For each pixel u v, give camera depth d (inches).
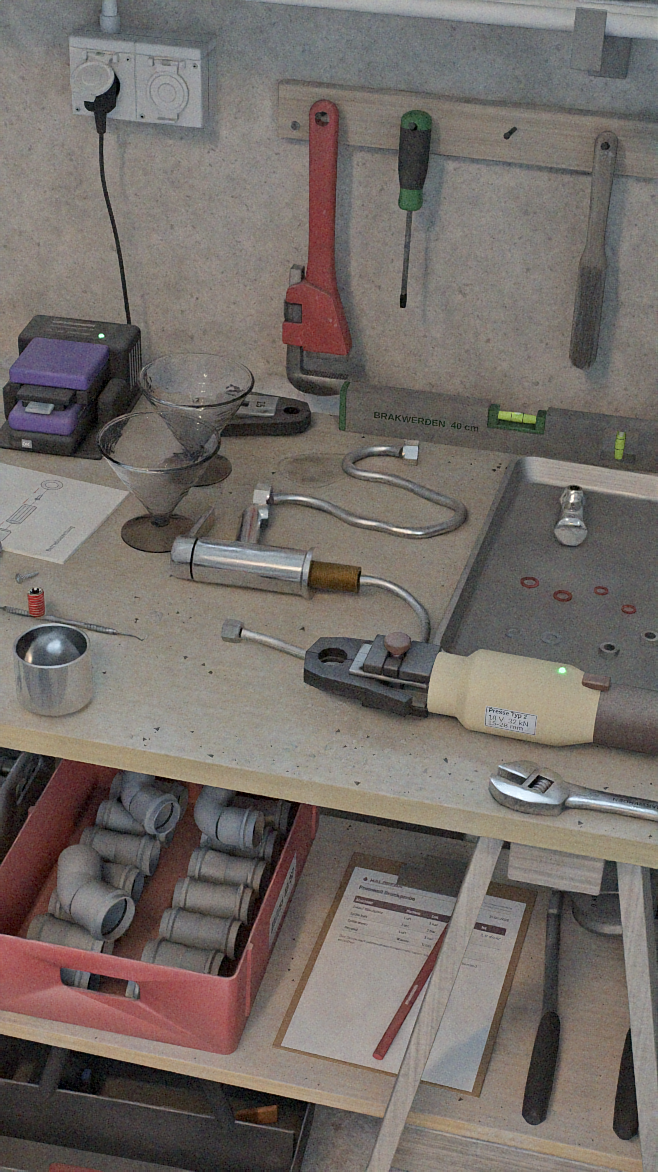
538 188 76.55
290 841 80.44
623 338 79.20
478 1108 73.73
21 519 73.03
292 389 84.79
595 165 73.10
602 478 75.75
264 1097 87.69
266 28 75.84
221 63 77.16
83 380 76.65
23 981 76.10
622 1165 72.08
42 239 83.91
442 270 79.66
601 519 74.05
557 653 66.00
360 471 76.39
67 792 85.61
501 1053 76.23
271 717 62.67
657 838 57.80
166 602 68.51
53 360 77.78
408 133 74.01
